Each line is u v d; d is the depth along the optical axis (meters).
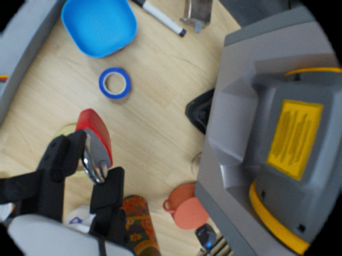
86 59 0.273
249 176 0.220
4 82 0.240
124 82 0.298
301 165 0.100
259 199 0.147
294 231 0.103
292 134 0.109
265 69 0.164
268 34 0.150
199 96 0.331
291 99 0.111
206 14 0.273
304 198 0.101
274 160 0.121
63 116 0.287
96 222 0.128
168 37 0.296
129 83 0.283
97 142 0.144
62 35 0.253
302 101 0.103
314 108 0.094
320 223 0.087
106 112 0.304
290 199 0.111
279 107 0.121
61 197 0.084
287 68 0.139
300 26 0.115
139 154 0.341
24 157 0.286
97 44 0.266
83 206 0.333
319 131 0.090
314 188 0.093
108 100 0.299
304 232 0.096
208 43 0.316
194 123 0.339
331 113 0.083
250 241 0.150
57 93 0.275
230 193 0.192
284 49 0.133
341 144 0.082
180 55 0.310
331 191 0.085
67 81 0.274
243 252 0.156
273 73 0.162
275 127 0.124
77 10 0.236
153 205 0.382
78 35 0.249
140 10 0.273
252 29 0.172
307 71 0.107
